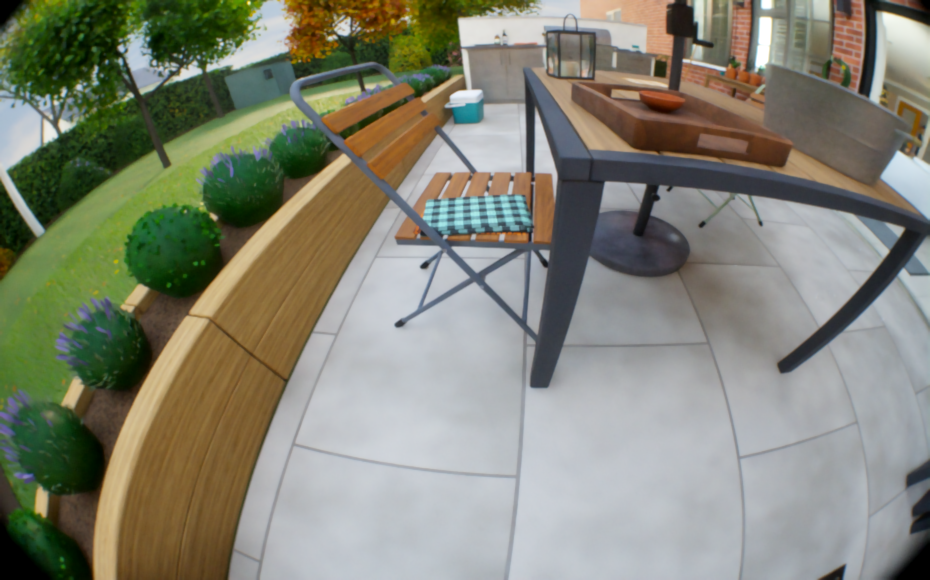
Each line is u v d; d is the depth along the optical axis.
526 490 0.635
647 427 0.722
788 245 1.234
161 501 0.339
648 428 0.720
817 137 0.347
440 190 0.858
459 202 0.769
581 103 0.516
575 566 0.455
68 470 0.199
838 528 0.252
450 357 0.959
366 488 0.652
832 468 0.436
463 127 2.791
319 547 0.505
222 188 0.854
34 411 0.208
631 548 0.467
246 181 0.883
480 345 0.986
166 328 0.657
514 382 0.878
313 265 1.077
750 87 1.686
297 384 0.901
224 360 0.659
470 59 3.106
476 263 1.279
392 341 1.018
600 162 0.323
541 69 1.247
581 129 0.409
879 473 0.310
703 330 0.938
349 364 0.956
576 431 0.745
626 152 0.335
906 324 0.694
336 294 1.202
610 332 0.979
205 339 0.605
